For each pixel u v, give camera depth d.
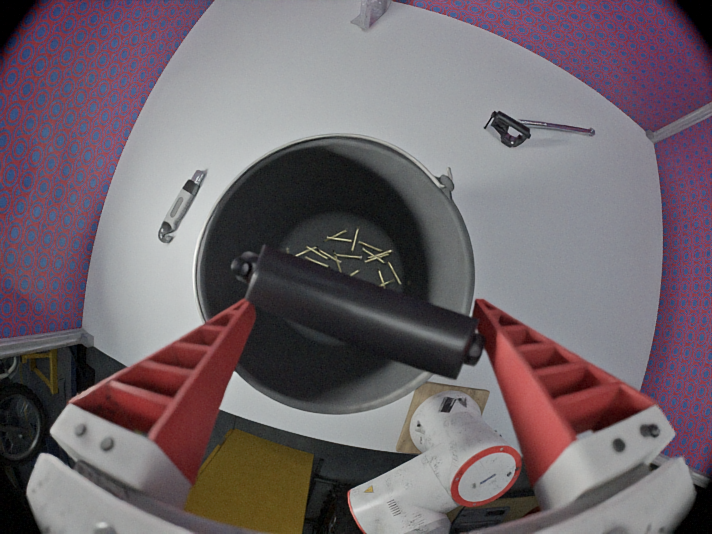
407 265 0.524
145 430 0.066
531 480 0.054
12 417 0.658
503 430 0.555
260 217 0.401
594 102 0.635
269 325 0.447
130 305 0.534
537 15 0.488
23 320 0.313
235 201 0.313
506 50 0.626
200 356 0.082
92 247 0.535
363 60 0.597
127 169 0.553
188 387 0.064
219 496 0.808
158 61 0.537
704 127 0.363
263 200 0.372
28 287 0.328
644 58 0.385
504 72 0.617
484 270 0.576
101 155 0.484
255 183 0.322
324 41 0.598
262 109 0.577
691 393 0.359
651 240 0.614
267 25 0.596
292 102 0.581
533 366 0.081
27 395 0.870
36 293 0.354
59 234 0.410
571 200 0.600
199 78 0.577
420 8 0.622
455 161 0.589
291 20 0.600
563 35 0.508
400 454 1.409
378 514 0.325
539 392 0.061
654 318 0.598
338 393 0.322
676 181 0.547
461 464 0.329
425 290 0.432
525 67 0.625
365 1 0.509
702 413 0.286
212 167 0.564
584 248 0.594
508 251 0.581
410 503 0.326
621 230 0.606
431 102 0.597
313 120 0.580
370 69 0.596
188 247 0.550
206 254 0.293
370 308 0.099
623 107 0.626
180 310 0.541
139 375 0.070
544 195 0.596
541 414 0.058
